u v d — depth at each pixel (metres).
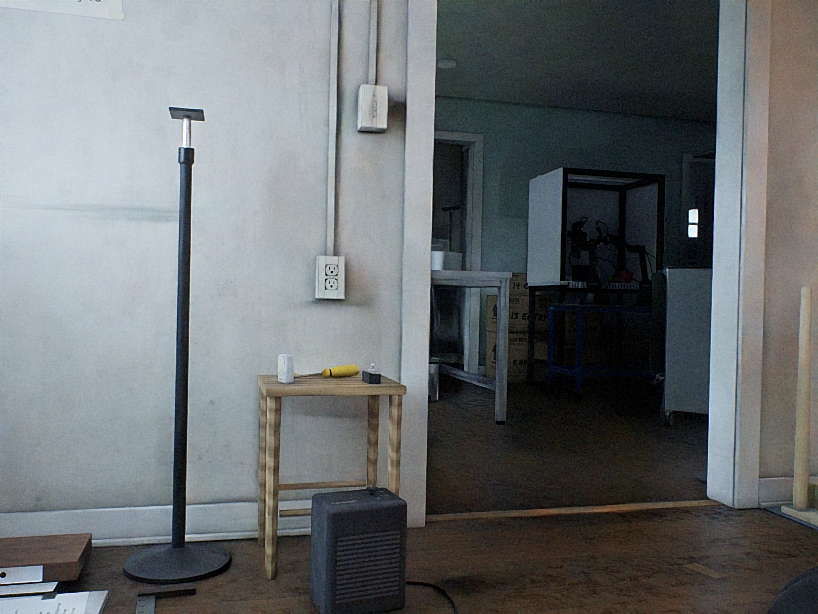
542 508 2.299
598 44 4.882
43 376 1.843
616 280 5.869
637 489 2.563
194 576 1.651
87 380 1.868
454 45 4.963
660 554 1.899
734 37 2.389
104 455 1.881
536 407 4.517
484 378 4.074
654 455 3.151
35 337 1.837
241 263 1.960
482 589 1.641
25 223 1.828
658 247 5.433
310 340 2.009
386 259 2.060
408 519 2.067
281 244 1.986
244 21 1.954
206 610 1.499
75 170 1.855
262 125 1.969
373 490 1.545
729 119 2.405
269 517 1.667
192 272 1.929
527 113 6.398
